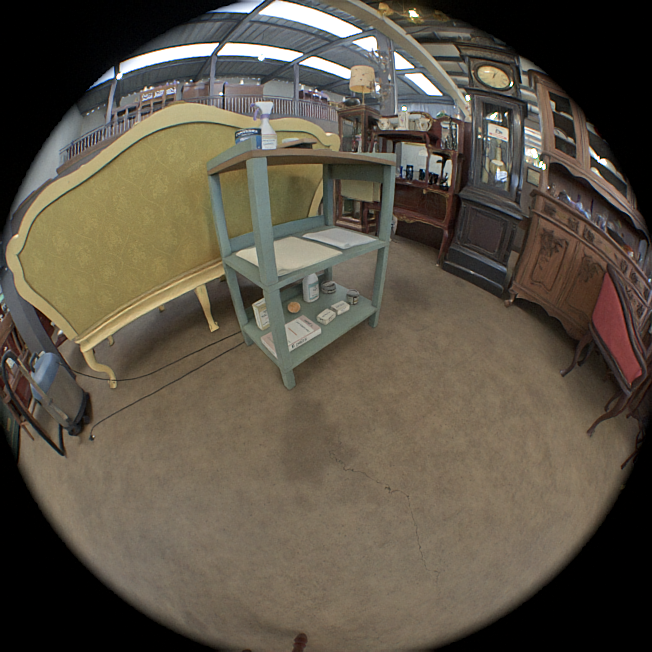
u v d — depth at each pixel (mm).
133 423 651
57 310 378
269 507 503
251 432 711
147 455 558
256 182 381
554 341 1011
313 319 999
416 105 6901
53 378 367
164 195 559
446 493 500
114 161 293
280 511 495
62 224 244
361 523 464
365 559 362
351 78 1217
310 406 805
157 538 304
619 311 262
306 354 836
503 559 204
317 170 1009
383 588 265
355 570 333
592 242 483
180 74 2207
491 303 1367
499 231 1205
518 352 964
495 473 504
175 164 498
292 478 587
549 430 551
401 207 2005
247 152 341
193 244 823
